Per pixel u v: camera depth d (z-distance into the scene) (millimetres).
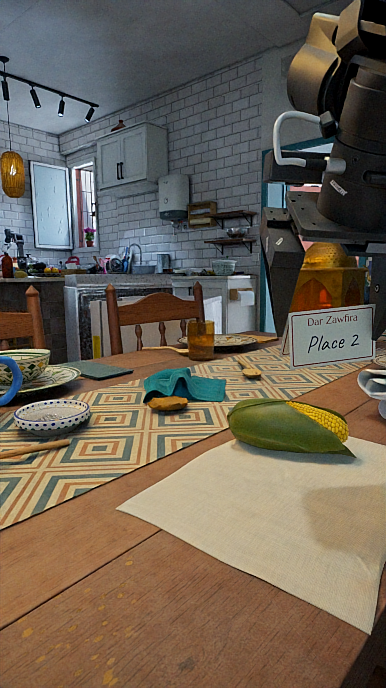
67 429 568
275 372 926
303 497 407
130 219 5437
